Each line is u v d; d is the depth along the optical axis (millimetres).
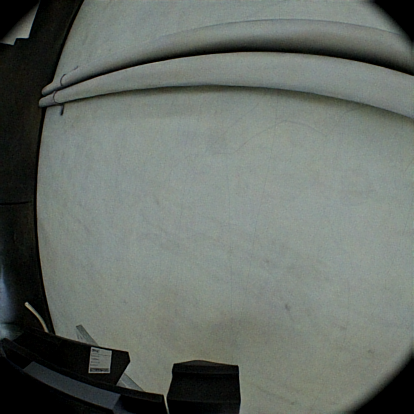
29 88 312
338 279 104
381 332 85
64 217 297
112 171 210
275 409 122
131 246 199
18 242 378
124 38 200
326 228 108
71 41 309
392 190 86
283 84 99
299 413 110
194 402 54
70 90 231
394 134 82
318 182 109
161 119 169
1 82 255
